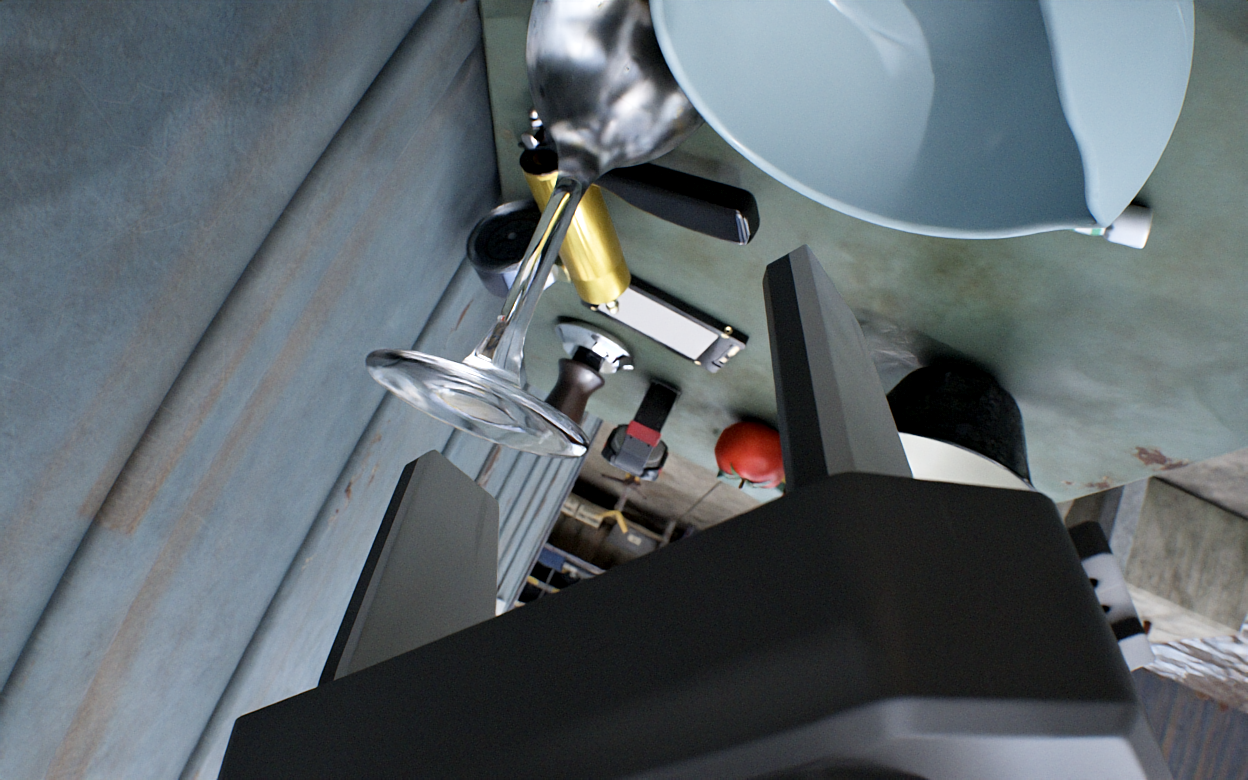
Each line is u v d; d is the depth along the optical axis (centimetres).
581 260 40.1
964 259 32.8
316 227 28.4
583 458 215.2
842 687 5.9
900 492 7.2
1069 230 28.3
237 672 41.0
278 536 39.5
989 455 35.3
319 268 30.1
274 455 35.1
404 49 29.4
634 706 7.0
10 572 20.6
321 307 33.3
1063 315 33.0
